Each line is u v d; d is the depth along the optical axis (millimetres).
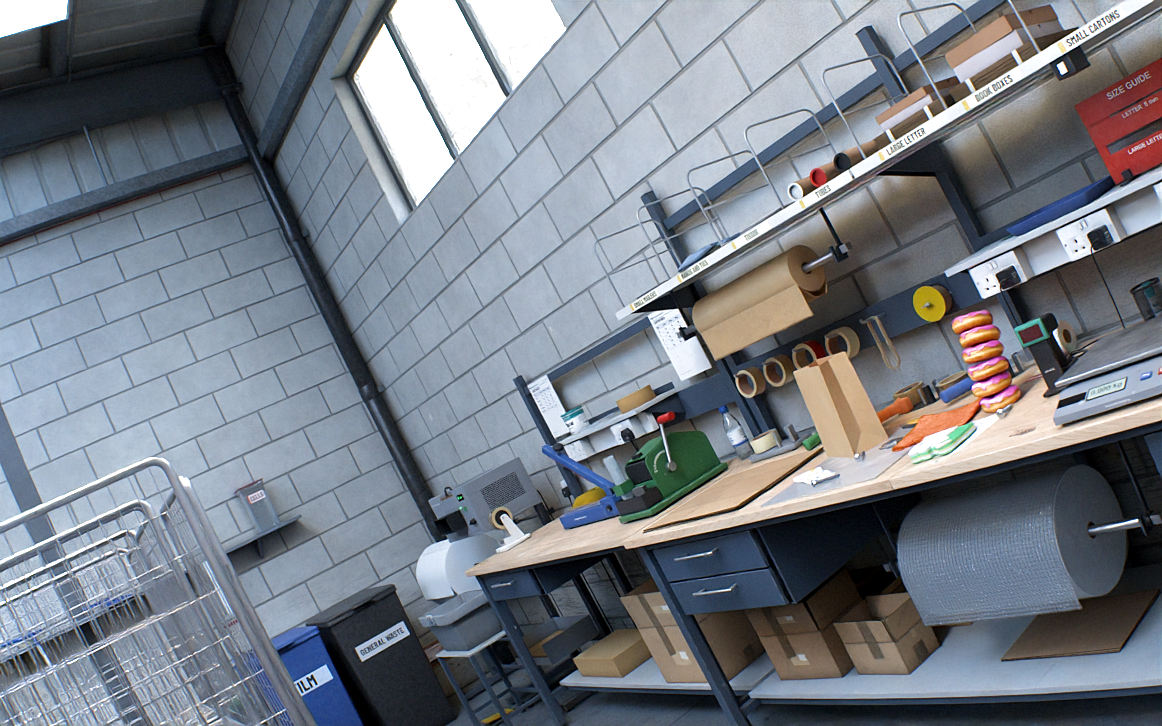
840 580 3043
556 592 5546
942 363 2922
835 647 2947
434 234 5077
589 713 4450
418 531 6319
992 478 2921
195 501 1998
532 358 4776
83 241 5735
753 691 3199
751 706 3162
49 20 4266
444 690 6073
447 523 4954
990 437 2024
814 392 2673
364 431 6340
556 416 4677
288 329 6279
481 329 5062
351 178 5610
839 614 2997
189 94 6204
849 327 3071
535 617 5907
